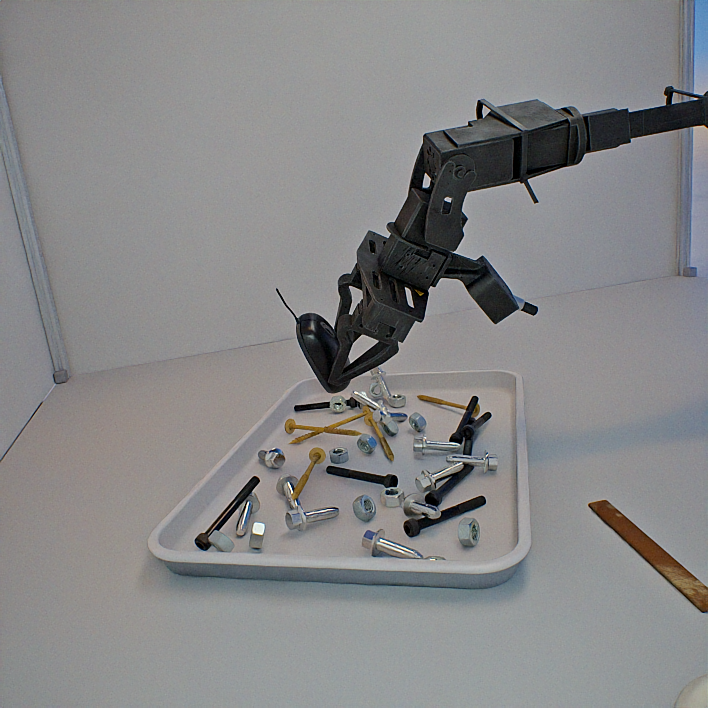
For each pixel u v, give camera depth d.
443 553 0.464
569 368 0.831
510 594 0.413
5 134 0.964
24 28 0.950
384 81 1.095
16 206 0.987
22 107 0.974
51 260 1.036
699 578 0.406
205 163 1.057
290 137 1.080
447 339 1.039
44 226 1.021
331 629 0.400
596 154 1.221
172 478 0.643
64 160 1.006
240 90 1.044
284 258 1.126
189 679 0.372
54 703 0.364
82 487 0.646
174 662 0.387
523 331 1.033
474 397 0.684
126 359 1.101
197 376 0.994
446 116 1.135
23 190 0.984
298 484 0.561
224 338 1.133
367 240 0.585
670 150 1.257
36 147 0.992
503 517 0.502
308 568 0.441
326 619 0.410
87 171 1.017
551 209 1.225
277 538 0.509
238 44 1.026
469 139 0.479
